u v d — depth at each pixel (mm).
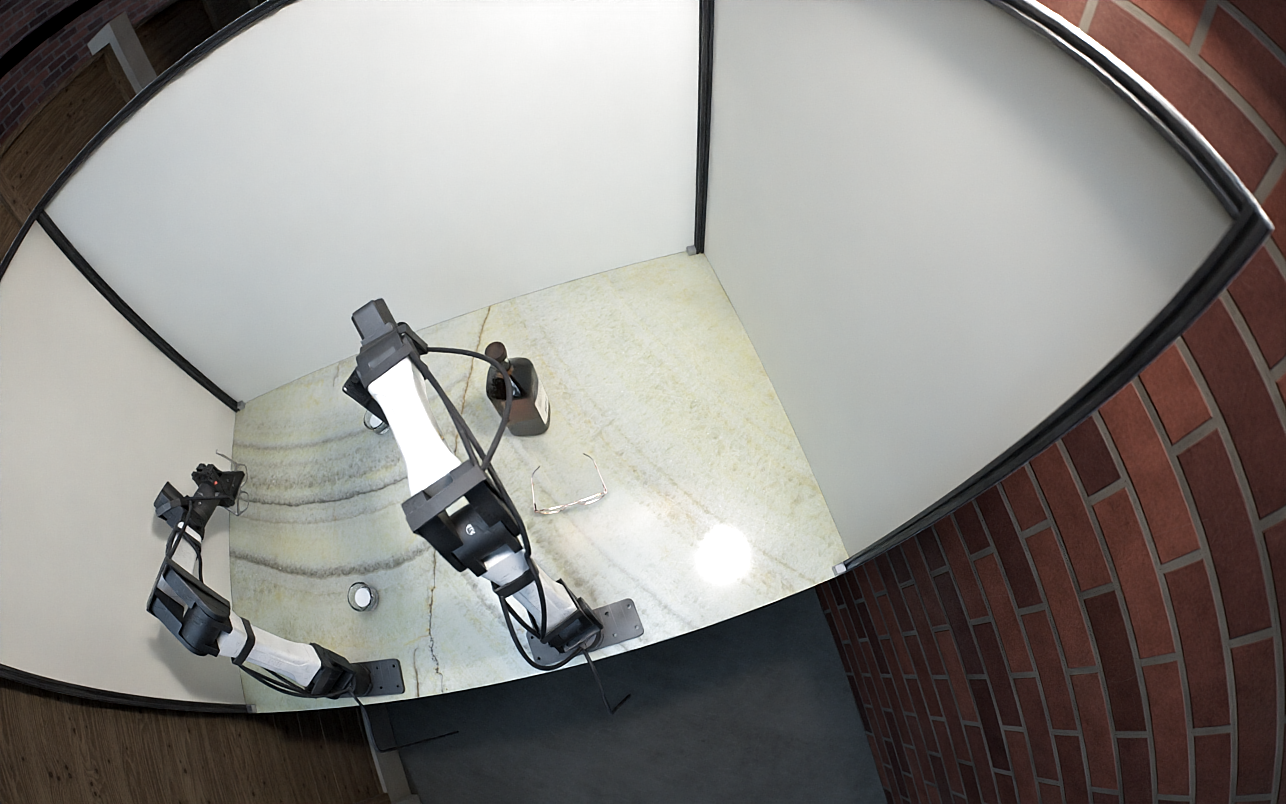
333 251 840
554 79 706
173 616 442
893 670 1062
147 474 671
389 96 619
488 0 536
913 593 913
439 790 1280
